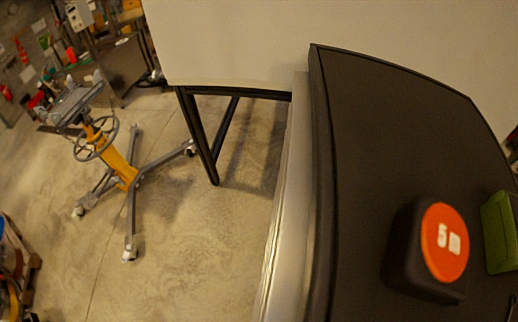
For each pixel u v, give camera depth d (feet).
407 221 0.322
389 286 0.293
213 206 3.706
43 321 1.631
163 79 5.592
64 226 3.261
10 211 3.221
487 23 0.441
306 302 0.349
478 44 0.641
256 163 4.271
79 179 4.093
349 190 0.475
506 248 0.184
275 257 0.517
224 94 1.981
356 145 0.563
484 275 0.235
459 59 0.872
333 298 0.325
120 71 5.195
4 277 1.550
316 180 0.534
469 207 0.391
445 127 0.626
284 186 0.656
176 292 2.725
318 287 0.332
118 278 2.758
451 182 0.459
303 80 1.033
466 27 0.624
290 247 0.530
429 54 0.998
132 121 5.314
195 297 2.693
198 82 1.855
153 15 1.232
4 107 5.529
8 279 1.587
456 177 0.468
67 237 3.108
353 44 1.204
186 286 2.802
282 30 1.259
